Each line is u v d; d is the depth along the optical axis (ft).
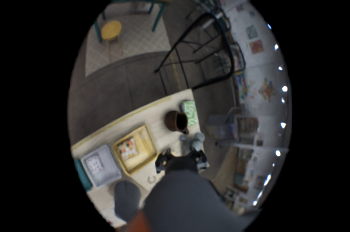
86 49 1.517
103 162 1.033
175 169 0.377
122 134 1.411
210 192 0.191
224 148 9.616
